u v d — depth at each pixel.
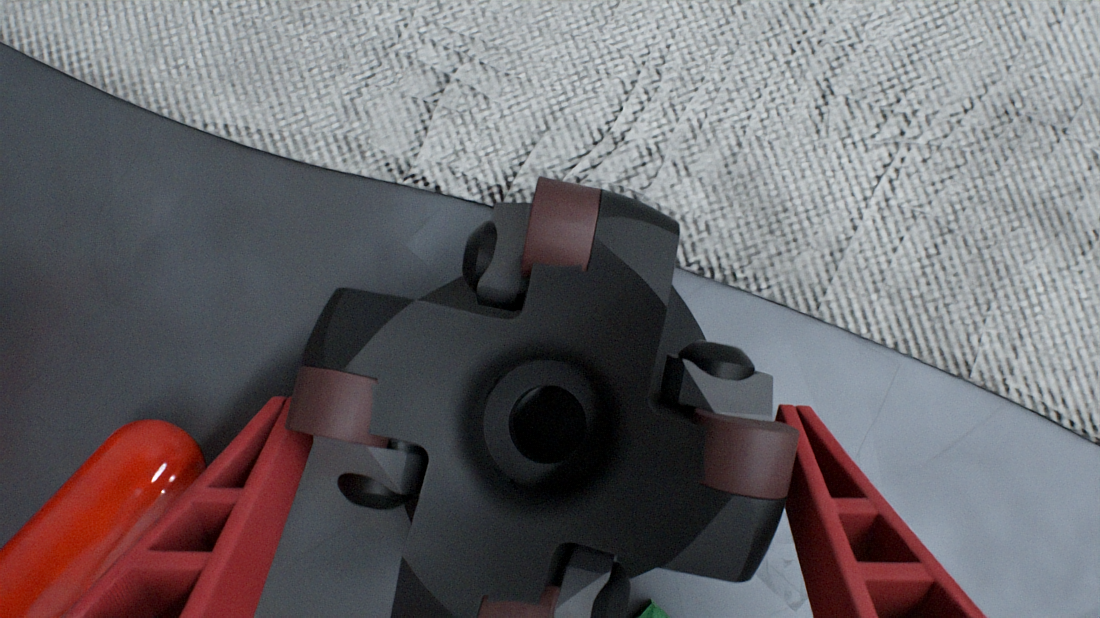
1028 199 0.135
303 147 0.142
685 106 0.140
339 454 0.099
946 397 0.134
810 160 0.138
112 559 0.120
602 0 0.143
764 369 0.135
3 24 0.148
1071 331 0.132
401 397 0.094
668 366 0.105
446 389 0.096
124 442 0.120
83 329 0.142
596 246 0.091
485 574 0.091
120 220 0.144
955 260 0.135
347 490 0.101
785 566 0.132
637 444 0.094
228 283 0.141
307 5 0.145
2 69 0.148
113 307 0.142
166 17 0.146
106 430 0.139
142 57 0.145
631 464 0.094
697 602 0.132
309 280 0.141
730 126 0.139
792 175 0.138
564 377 0.109
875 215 0.136
